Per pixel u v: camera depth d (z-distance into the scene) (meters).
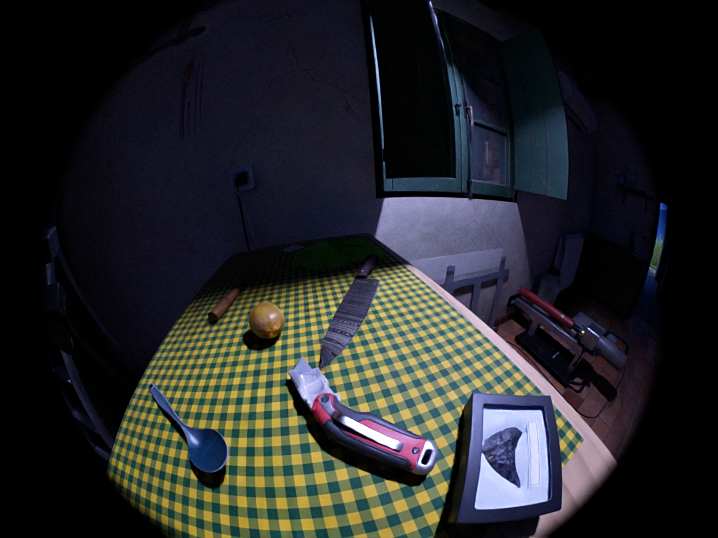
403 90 0.435
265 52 0.383
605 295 1.128
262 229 0.687
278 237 0.716
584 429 0.075
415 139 0.456
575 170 0.966
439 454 0.114
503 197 0.954
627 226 0.841
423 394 0.170
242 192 0.612
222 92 0.420
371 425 0.129
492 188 0.863
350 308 0.300
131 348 0.681
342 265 0.451
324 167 0.652
